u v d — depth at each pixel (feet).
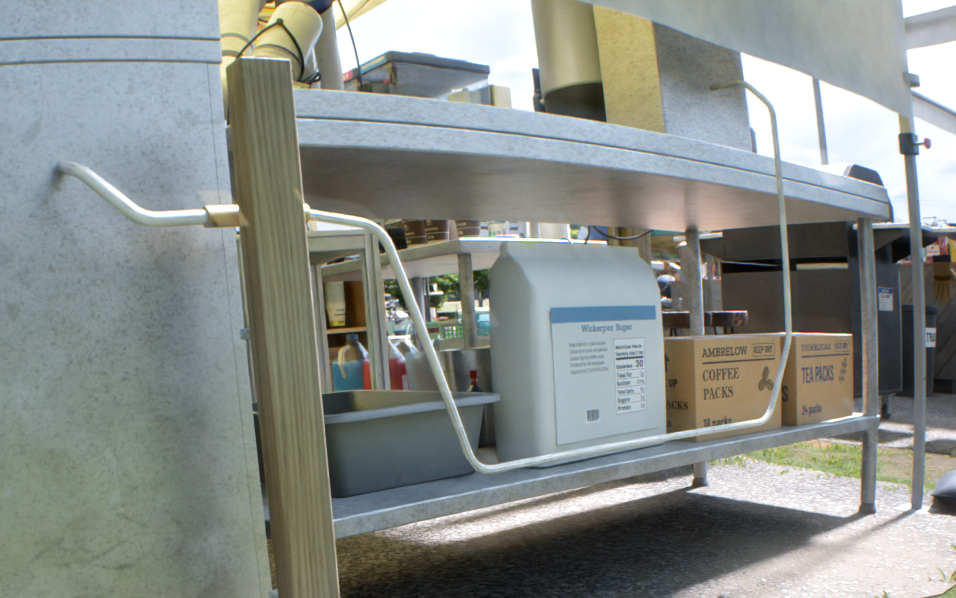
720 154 4.745
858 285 11.205
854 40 5.030
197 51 3.111
